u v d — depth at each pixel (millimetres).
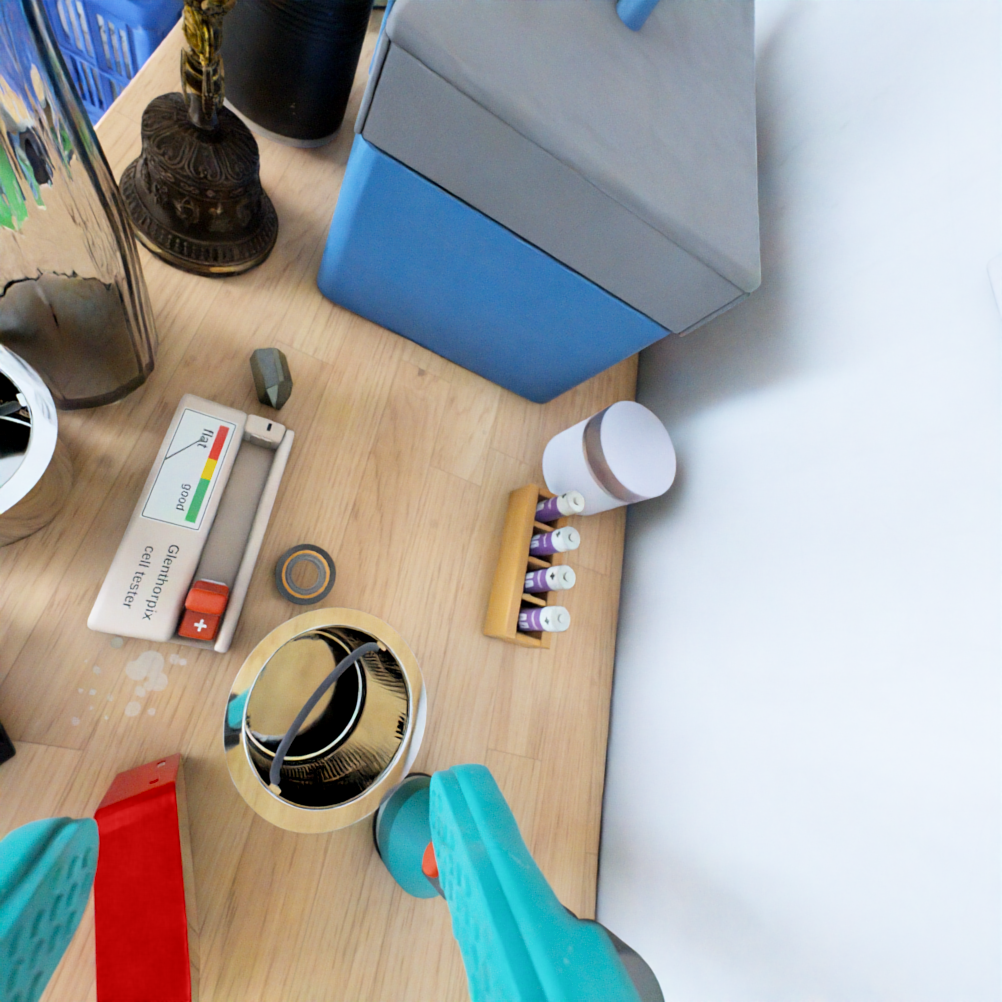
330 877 244
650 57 255
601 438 317
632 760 315
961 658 201
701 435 364
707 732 278
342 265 298
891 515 239
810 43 422
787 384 315
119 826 171
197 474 247
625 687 341
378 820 254
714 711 279
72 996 198
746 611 284
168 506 238
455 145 213
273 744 248
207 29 208
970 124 280
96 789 216
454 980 255
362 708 267
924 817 195
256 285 317
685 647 311
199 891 222
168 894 172
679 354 419
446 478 337
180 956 169
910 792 201
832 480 268
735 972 231
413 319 328
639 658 339
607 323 286
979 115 278
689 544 337
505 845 74
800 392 305
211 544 256
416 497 323
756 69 475
